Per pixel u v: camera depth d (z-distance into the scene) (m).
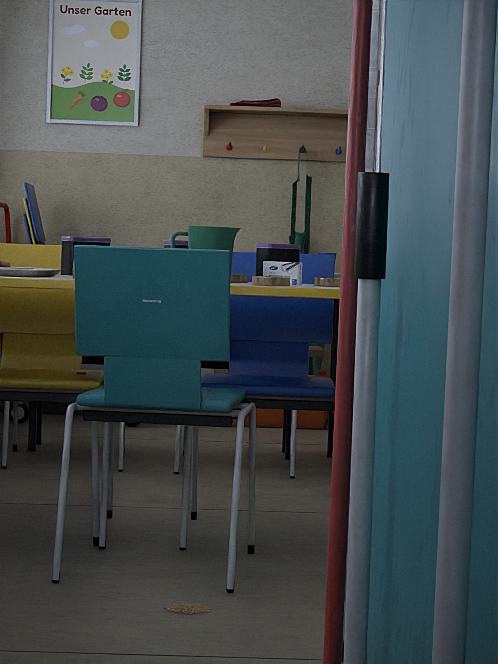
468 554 1.162
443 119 1.718
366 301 1.600
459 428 1.153
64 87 8.356
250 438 4.556
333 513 2.053
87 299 4.122
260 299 5.182
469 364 1.151
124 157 8.382
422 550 1.764
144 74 8.367
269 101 8.245
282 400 4.813
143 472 6.316
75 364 5.082
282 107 8.196
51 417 8.259
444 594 1.160
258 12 8.370
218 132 8.372
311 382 4.895
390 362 2.111
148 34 8.359
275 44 8.380
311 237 8.427
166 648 3.516
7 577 4.213
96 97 8.363
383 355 2.193
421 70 1.906
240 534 4.988
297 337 5.157
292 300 5.180
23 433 7.501
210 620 3.800
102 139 8.375
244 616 3.855
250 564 4.508
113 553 4.600
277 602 4.024
